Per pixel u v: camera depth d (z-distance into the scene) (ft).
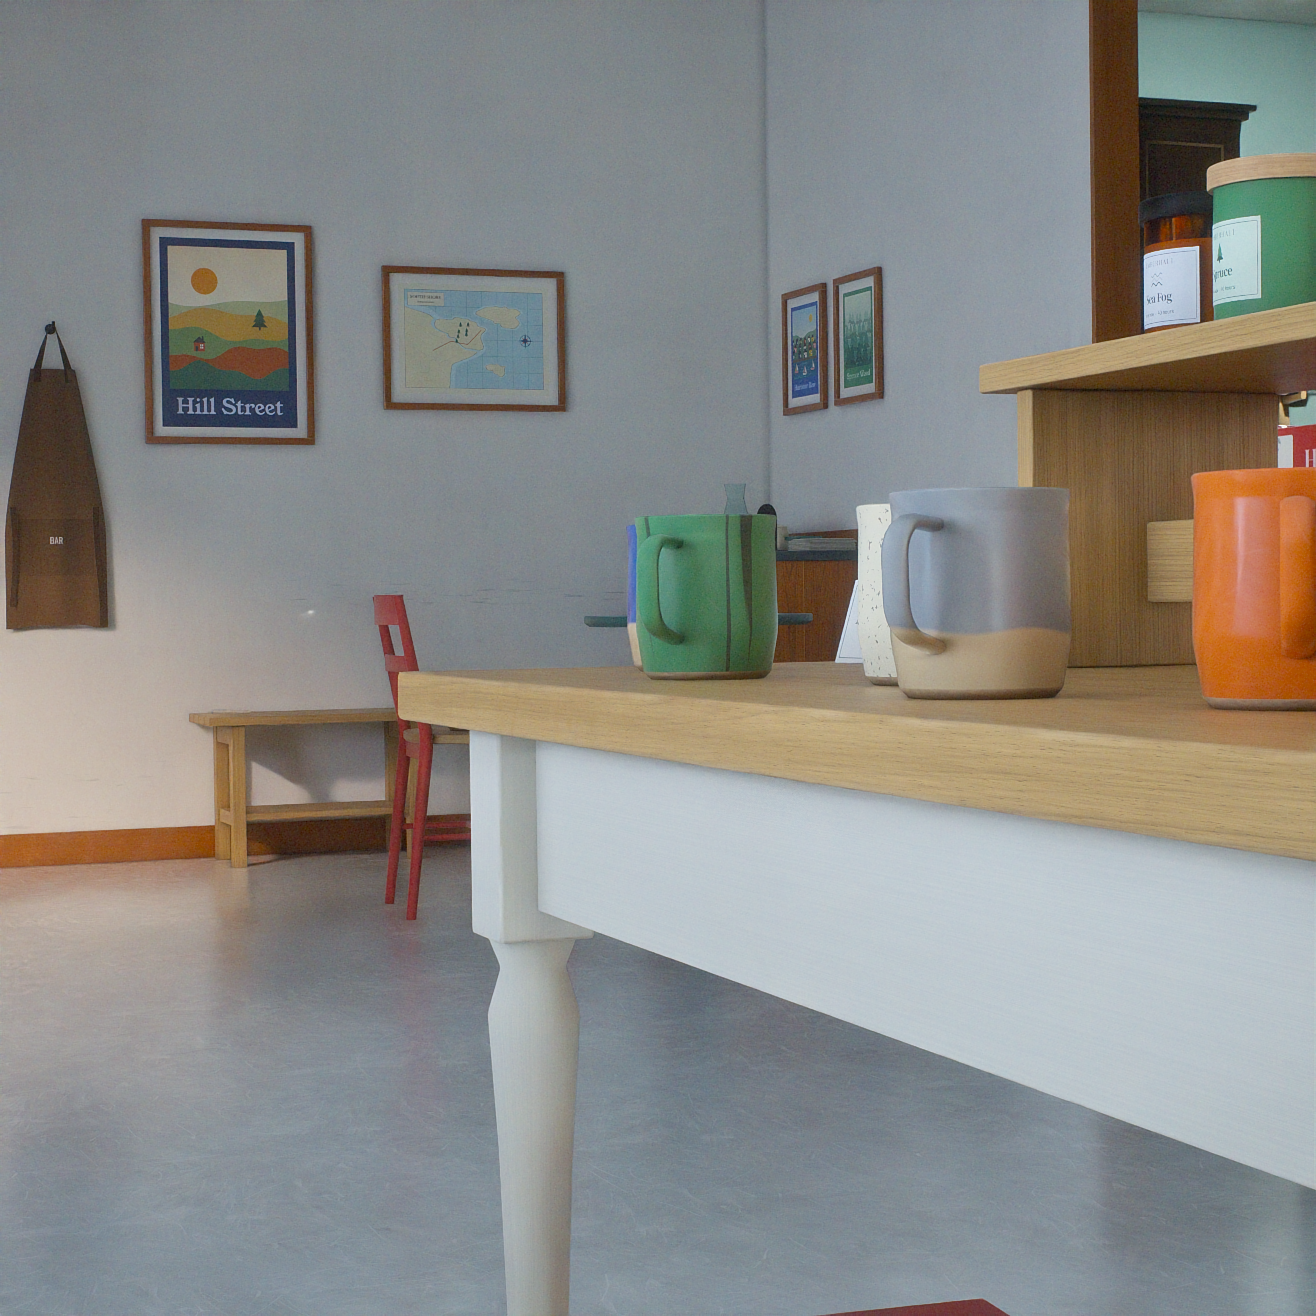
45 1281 9.543
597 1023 15.167
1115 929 3.079
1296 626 3.033
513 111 26.409
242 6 25.354
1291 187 4.463
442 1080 13.432
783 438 27.175
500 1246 9.970
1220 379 4.867
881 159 24.797
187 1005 16.052
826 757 3.368
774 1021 15.154
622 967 17.451
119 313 24.960
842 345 25.645
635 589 5.171
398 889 22.346
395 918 20.309
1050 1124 12.117
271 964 17.821
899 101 24.402
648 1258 9.759
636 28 26.892
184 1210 10.630
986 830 3.384
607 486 26.859
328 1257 9.837
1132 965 3.044
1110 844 3.086
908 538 3.520
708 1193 10.809
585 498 26.770
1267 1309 8.956
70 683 24.846
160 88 25.070
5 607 24.607
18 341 24.610
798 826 3.966
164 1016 15.636
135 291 25.014
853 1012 3.789
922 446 24.096
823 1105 12.640
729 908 4.240
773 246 27.320
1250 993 2.812
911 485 24.332
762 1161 11.407
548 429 26.607
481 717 4.857
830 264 25.960
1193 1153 11.452
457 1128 12.207
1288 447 5.513
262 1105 12.828
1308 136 30.012
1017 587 3.582
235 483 25.408
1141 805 2.632
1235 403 5.181
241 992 16.558
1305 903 2.712
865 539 4.222
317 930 19.631
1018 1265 9.586
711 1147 11.711
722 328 27.310
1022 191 22.183
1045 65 21.762
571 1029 5.286
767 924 4.090
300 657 25.680
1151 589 5.094
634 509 26.975
